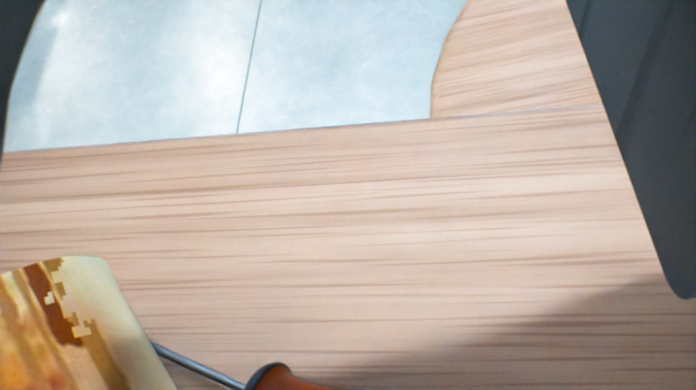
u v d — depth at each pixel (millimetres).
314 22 1653
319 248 261
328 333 247
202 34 1714
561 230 243
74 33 1810
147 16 1777
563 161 253
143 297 269
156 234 278
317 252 260
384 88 1539
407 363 237
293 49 1636
